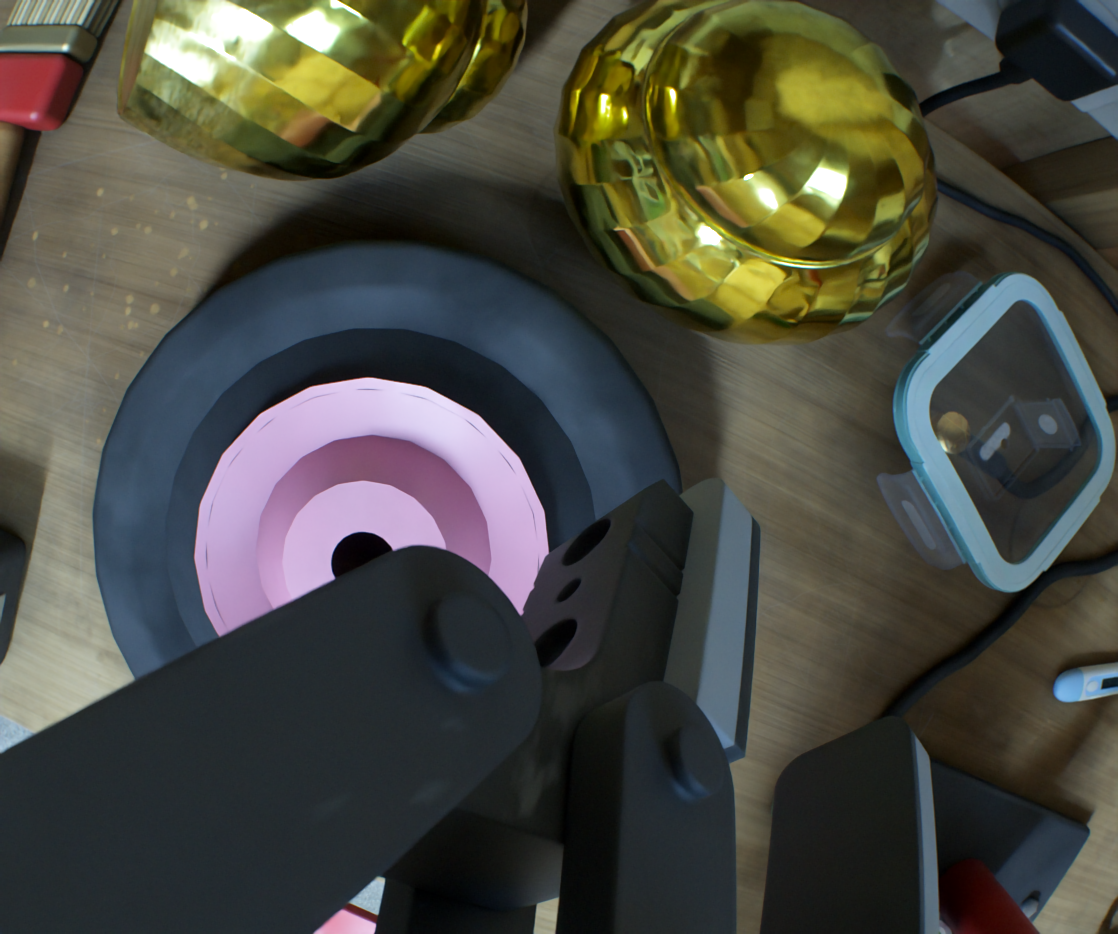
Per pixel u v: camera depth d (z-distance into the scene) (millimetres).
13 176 292
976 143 328
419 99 215
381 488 282
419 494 284
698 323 247
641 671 63
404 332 284
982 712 363
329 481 284
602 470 295
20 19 251
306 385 281
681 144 187
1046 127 265
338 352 282
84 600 360
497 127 295
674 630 69
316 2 172
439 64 205
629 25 198
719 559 73
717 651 64
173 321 322
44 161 297
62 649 368
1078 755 370
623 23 200
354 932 623
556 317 277
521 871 53
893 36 273
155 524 306
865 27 279
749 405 326
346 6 175
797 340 245
